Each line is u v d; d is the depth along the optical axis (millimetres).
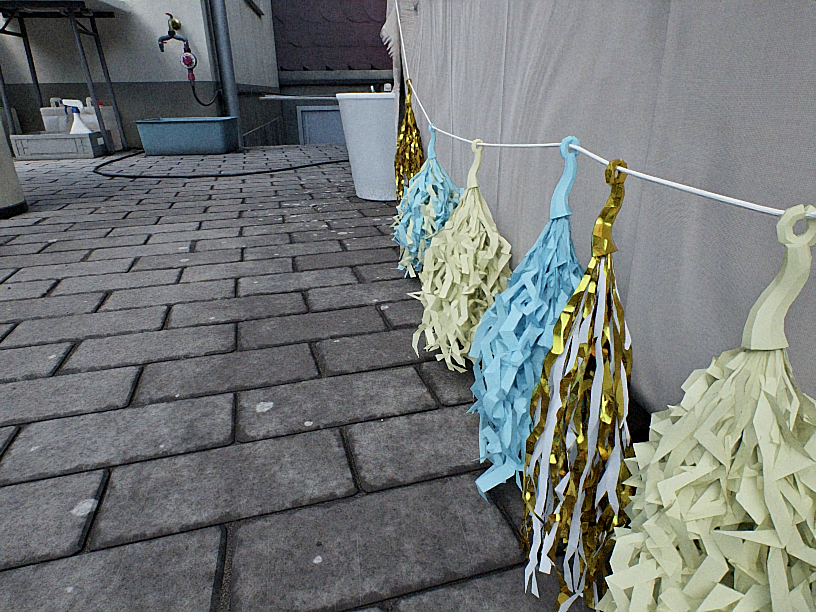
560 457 281
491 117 584
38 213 1389
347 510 386
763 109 219
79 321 716
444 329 538
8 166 1352
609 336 264
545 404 280
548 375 278
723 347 257
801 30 198
